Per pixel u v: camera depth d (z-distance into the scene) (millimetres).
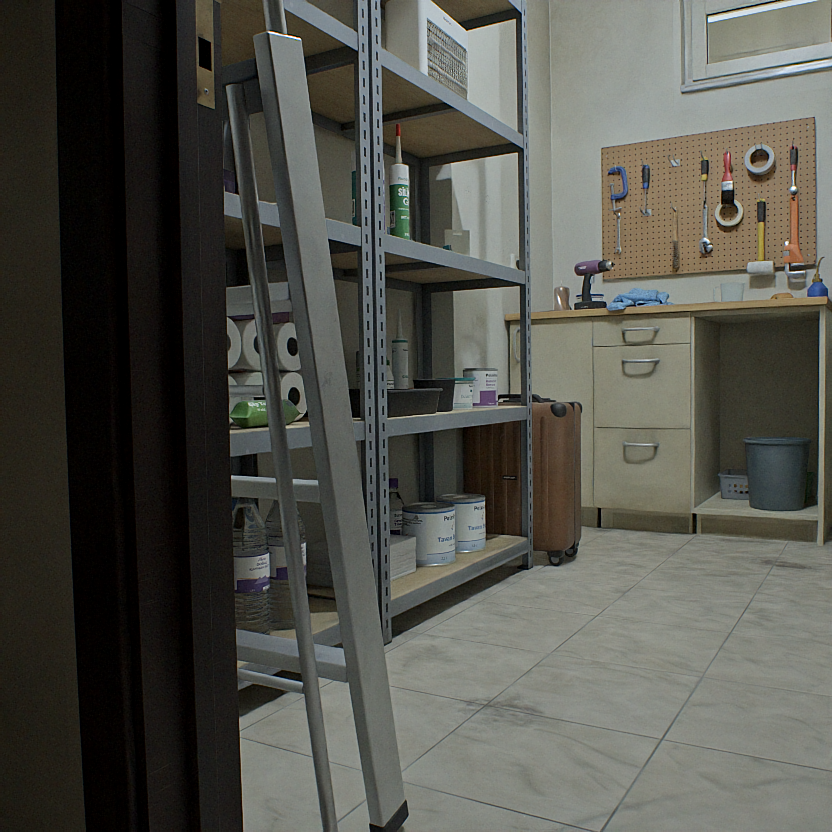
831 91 3292
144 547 716
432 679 1688
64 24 705
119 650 710
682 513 3197
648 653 1820
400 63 1937
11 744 820
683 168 3582
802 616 2068
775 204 3403
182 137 732
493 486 2747
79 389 717
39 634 785
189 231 741
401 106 2258
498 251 3116
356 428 1799
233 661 814
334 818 1030
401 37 2199
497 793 1213
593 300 3656
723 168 3499
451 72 2322
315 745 1007
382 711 1066
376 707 1054
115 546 705
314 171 929
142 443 713
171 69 727
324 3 2358
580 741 1383
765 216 3425
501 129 2431
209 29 774
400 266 2325
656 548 2935
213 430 788
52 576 770
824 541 2972
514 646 1888
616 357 3230
